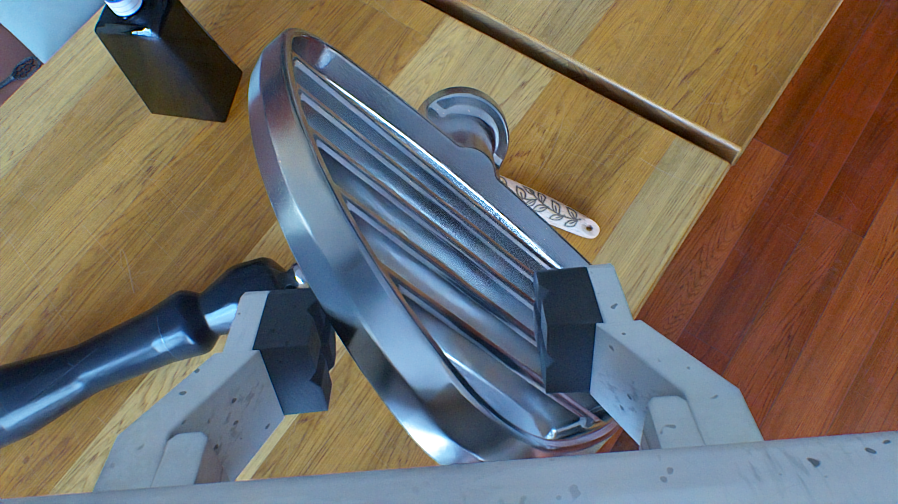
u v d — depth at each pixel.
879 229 1.342
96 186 0.623
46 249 0.603
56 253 0.601
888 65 1.471
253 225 0.596
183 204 0.609
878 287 1.301
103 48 0.680
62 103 0.659
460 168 0.194
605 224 0.570
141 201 0.613
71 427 0.544
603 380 0.113
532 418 0.131
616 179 0.584
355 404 0.533
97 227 0.607
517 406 0.129
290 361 0.111
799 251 1.339
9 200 0.625
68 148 0.640
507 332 0.138
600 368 0.112
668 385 0.097
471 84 0.630
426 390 0.105
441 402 0.105
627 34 0.636
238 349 0.109
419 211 0.141
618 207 0.575
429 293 0.131
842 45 1.498
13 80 1.009
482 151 0.195
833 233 1.346
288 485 0.079
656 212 0.570
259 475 0.519
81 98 0.660
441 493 0.076
